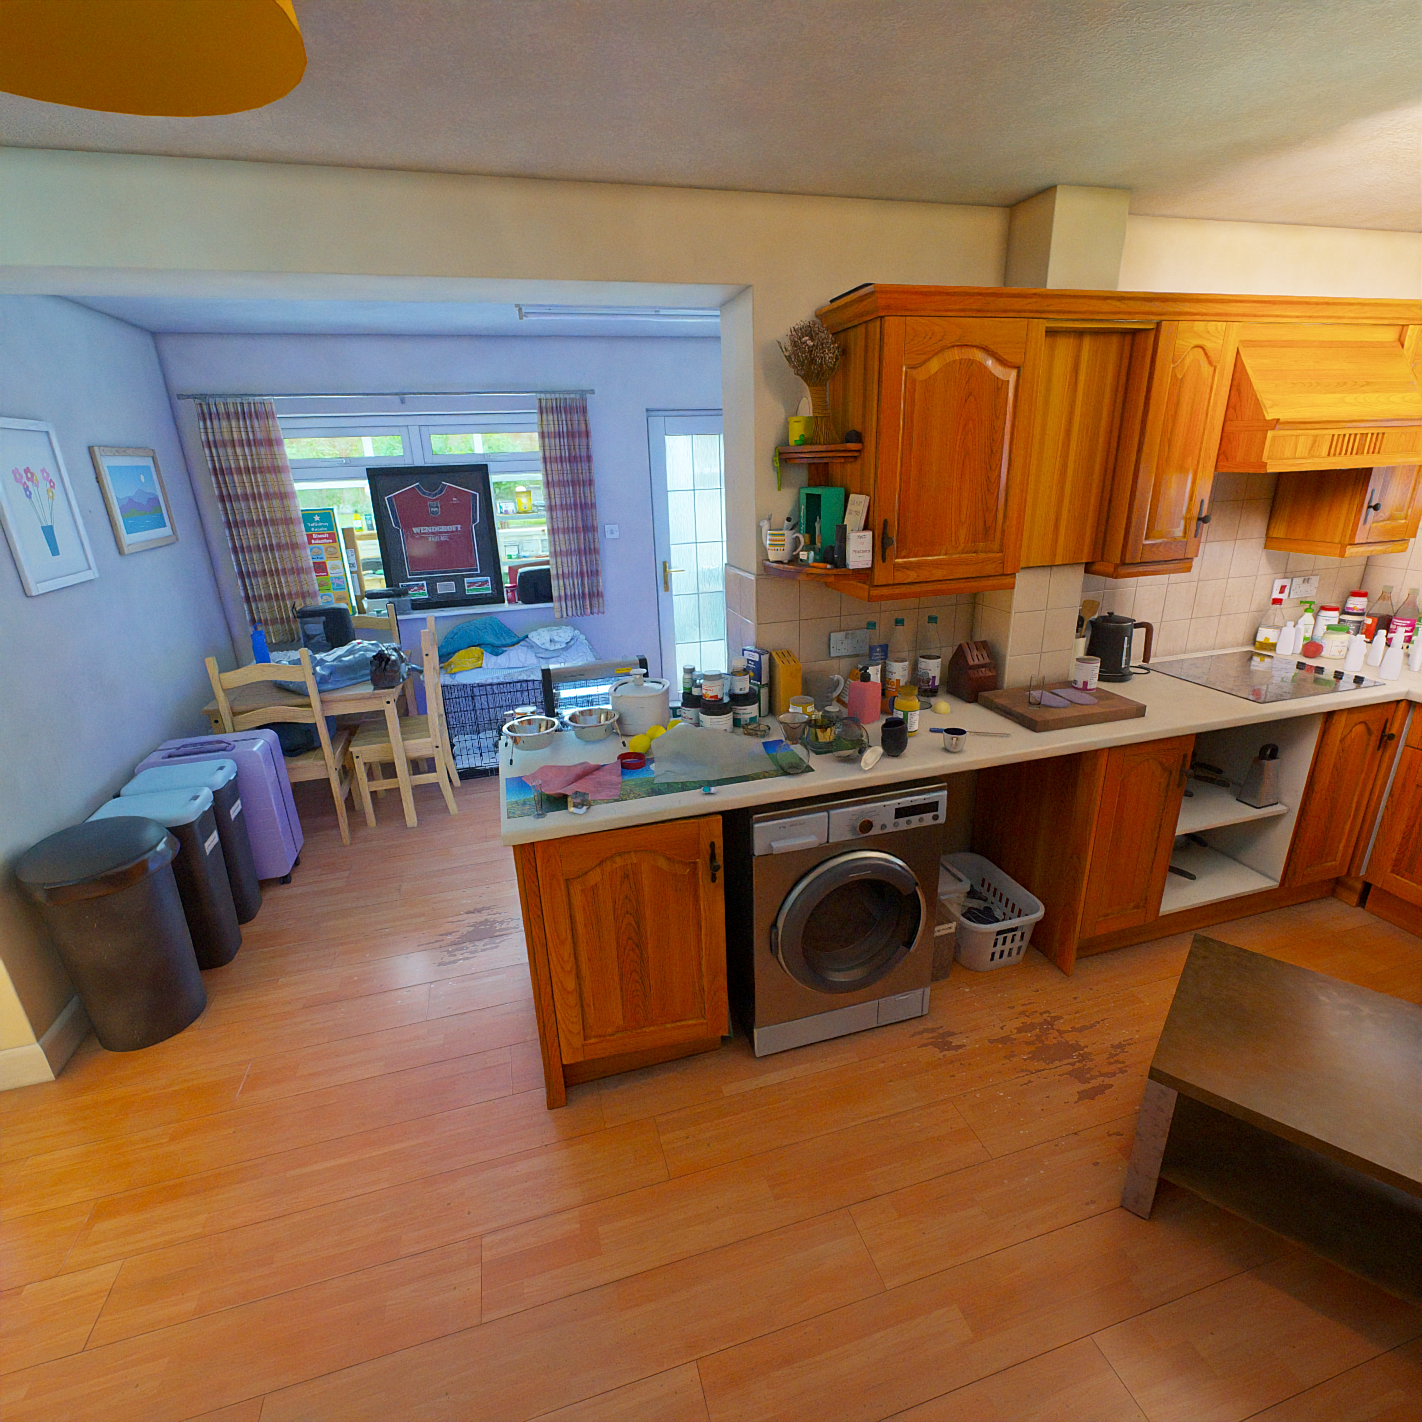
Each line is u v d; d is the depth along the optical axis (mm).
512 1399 1438
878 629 2566
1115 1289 1588
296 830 3350
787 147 1744
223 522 3948
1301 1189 1619
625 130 1623
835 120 1611
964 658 2517
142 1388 1476
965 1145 1928
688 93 1468
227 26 599
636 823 1844
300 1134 2028
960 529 2169
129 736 3019
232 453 3863
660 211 1984
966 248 2245
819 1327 1538
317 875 3323
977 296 1942
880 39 1300
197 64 617
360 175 1780
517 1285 1637
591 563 4614
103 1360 1525
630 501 4643
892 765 2053
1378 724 2565
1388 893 2735
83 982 2236
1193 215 2385
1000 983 2505
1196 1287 1586
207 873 2620
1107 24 1278
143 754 3111
